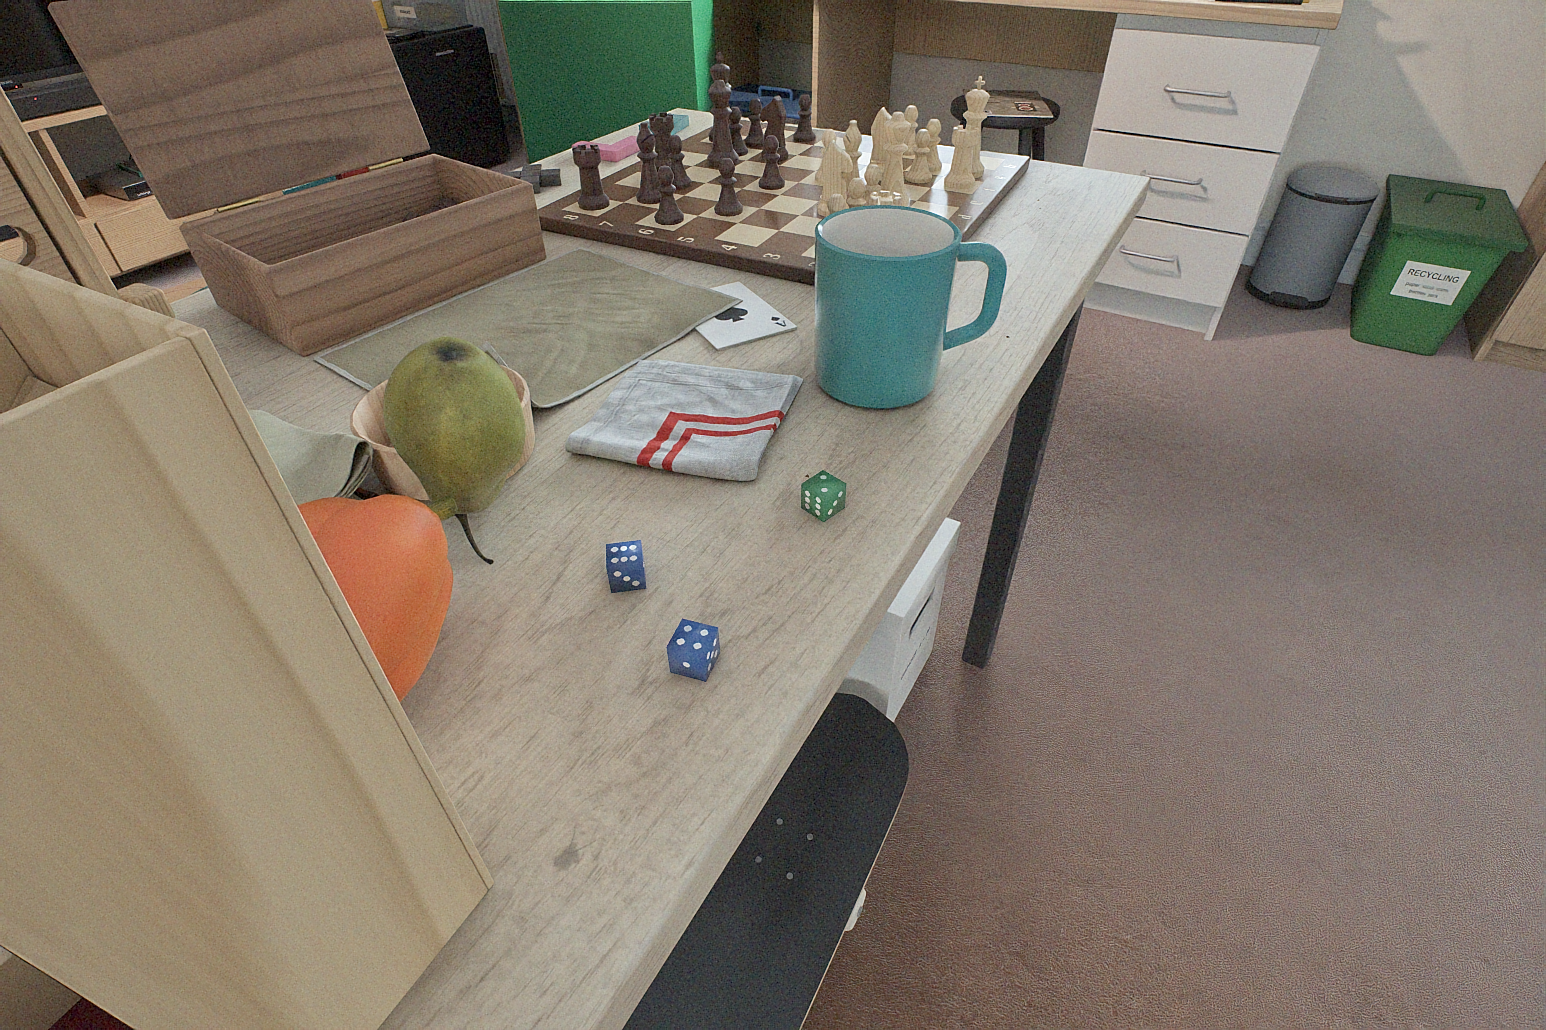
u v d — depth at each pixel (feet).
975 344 1.751
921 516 1.302
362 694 0.597
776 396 1.527
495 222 1.972
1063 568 4.693
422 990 0.763
